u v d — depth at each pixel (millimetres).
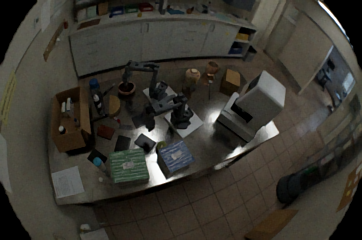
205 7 1983
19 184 264
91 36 1531
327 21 1182
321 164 1476
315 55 2187
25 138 443
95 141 809
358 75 789
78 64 1781
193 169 851
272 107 730
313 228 594
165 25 1877
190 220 1478
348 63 1135
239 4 1998
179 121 913
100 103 887
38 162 540
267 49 3638
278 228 1157
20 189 255
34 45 482
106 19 1524
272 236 1071
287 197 1592
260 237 1193
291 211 1326
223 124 1037
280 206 1688
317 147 2452
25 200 260
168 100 720
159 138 902
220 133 998
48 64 815
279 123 2451
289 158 2129
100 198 665
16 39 181
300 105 2960
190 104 1062
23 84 432
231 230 1465
